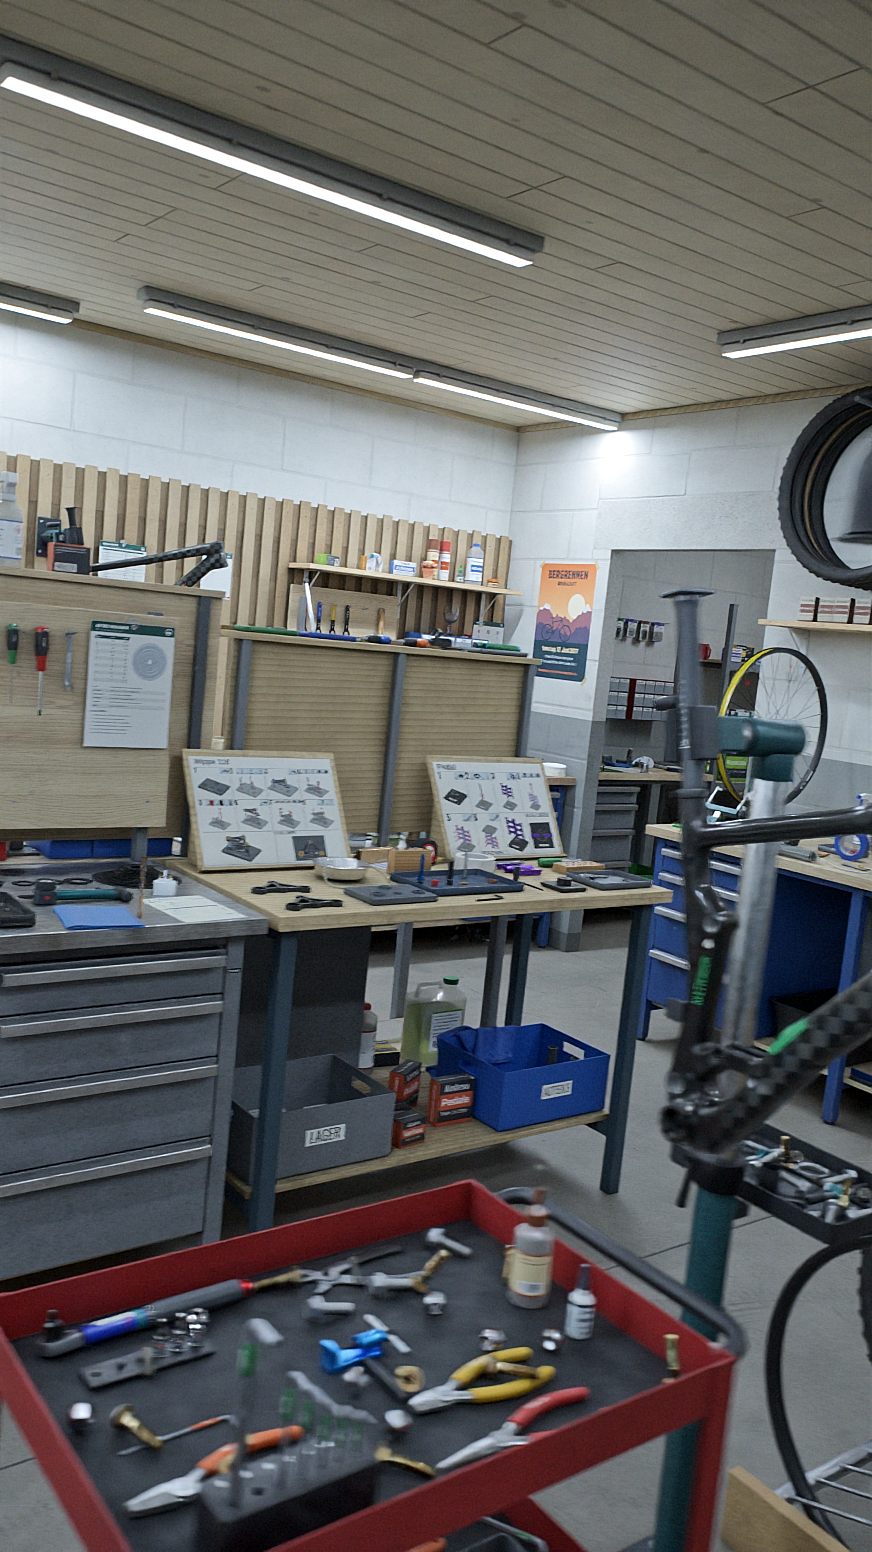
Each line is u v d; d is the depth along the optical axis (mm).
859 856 4368
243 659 3194
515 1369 1230
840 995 1430
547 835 3716
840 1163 1991
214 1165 2688
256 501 5630
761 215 3166
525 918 3793
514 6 2257
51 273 4410
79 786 2886
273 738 3312
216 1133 2678
